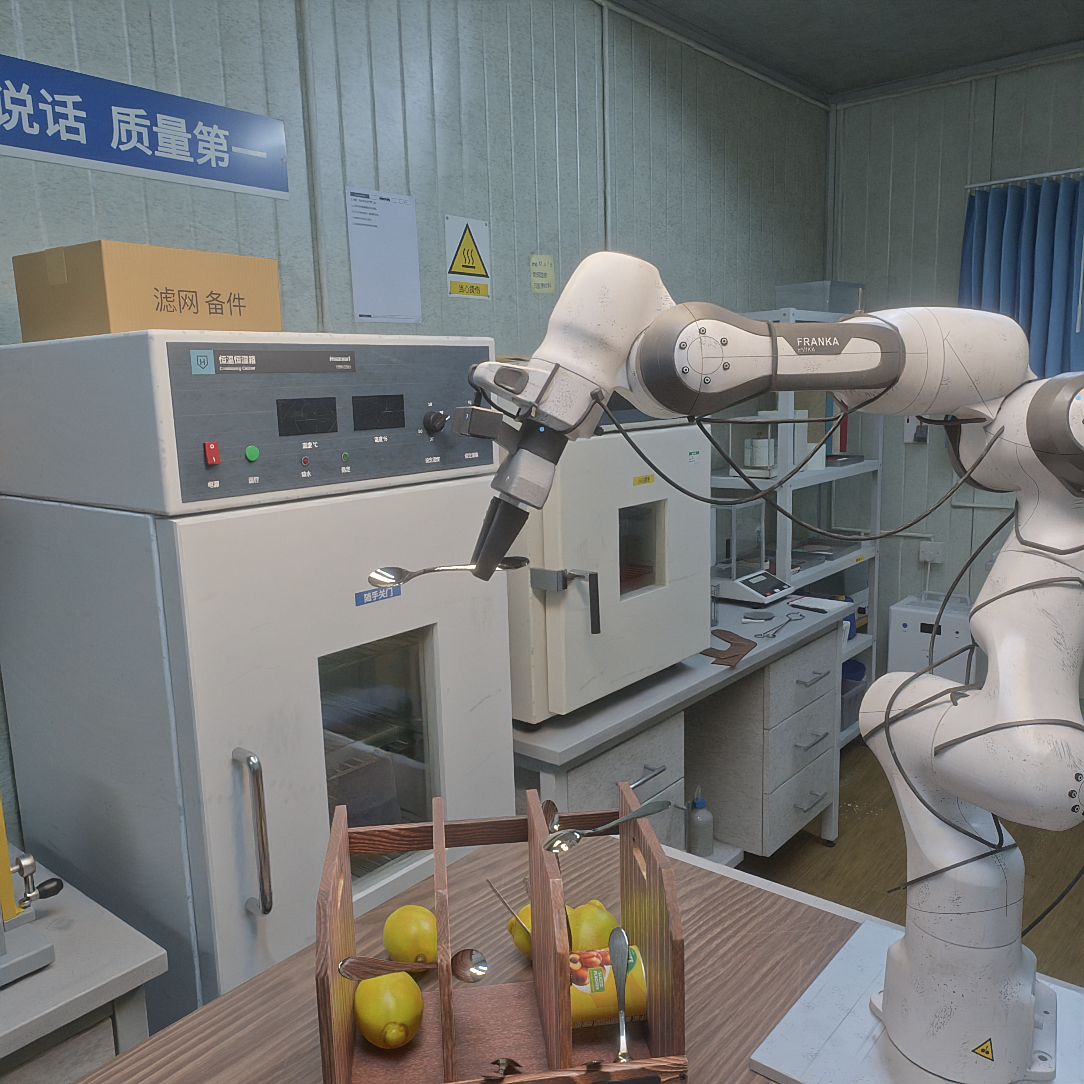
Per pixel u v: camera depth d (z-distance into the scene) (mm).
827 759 2940
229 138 1905
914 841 979
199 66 1846
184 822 1292
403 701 1827
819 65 3551
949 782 935
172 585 1213
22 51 1607
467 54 2383
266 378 1275
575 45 2699
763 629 2648
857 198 3949
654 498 2052
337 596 1388
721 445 3541
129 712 1336
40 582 1463
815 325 865
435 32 2296
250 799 1304
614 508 1940
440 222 2362
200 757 1241
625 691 2159
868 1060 995
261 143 1960
